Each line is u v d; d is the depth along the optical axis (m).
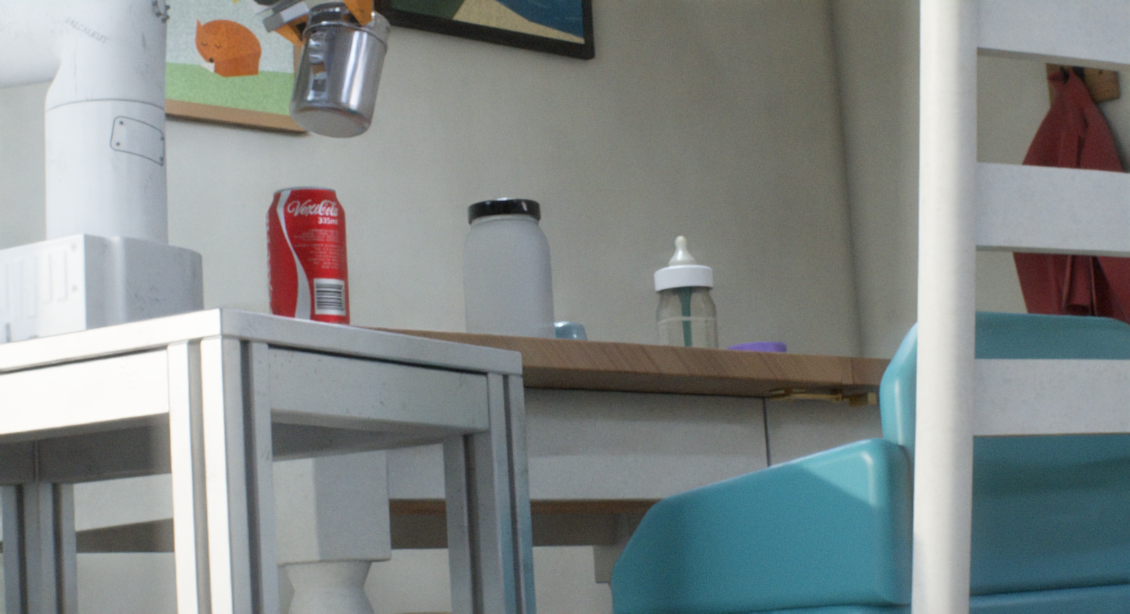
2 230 2.904
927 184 1.248
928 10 1.253
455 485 1.381
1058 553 1.382
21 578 1.576
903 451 1.320
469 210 1.909
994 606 1.340
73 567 1.592
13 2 1.413
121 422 1.202
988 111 3.915
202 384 1.169
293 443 1.455
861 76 4.144
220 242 3.147
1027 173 1.287
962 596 1.232
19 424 1.231
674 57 3.876
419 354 1.313
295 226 1.665
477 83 3.542
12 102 2.946
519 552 1.379
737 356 1.859
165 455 1.513
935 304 1.240
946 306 1.238
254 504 1.162
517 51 3.616
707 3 3.961
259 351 1.182
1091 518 1.406
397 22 3.424
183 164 3.125
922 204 1.252
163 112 1.424
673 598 1.450
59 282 1.323
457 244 3.456
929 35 1.252
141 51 1.406
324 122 1.718
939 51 1.247
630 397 1.897
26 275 1.340
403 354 1.299
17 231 2.920
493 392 1.378
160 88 1.421
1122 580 1.418
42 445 1.577
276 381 1.194
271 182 3.227
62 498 1.593
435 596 3.306
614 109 3.749
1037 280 3.755
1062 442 1.402
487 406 1.373
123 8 1.401
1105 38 1.309
